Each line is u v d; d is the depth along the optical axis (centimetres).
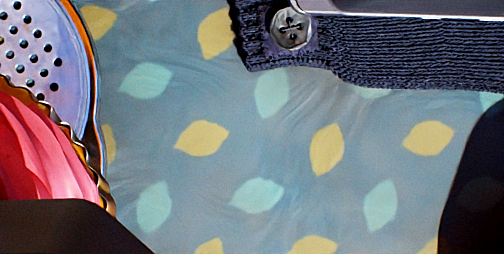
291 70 45.1
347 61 44.4
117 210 45.3
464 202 45.7
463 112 45.5
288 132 45.3
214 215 45.4
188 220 45.4
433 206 45.7
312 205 45.5
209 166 45.3
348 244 45.7
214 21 44.9
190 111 45.1
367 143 45.4
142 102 45.0
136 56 44.9
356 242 45.7
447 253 45.8
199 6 44.9
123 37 44.8
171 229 45.4
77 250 12.7
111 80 44.9
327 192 45.5
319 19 44.2
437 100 45.4
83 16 42.2
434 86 44.7
